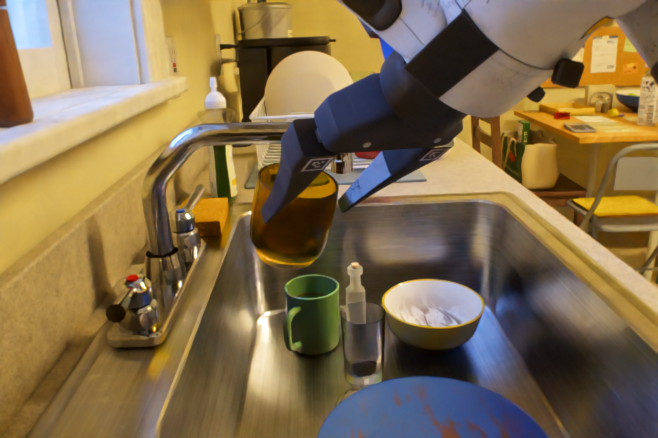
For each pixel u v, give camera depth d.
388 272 0.915
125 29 0.785
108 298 0.599
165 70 0.893
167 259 0.586
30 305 0.440
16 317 0.418
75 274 0.527
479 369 0.746
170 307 0.541
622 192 3.122
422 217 0.891
